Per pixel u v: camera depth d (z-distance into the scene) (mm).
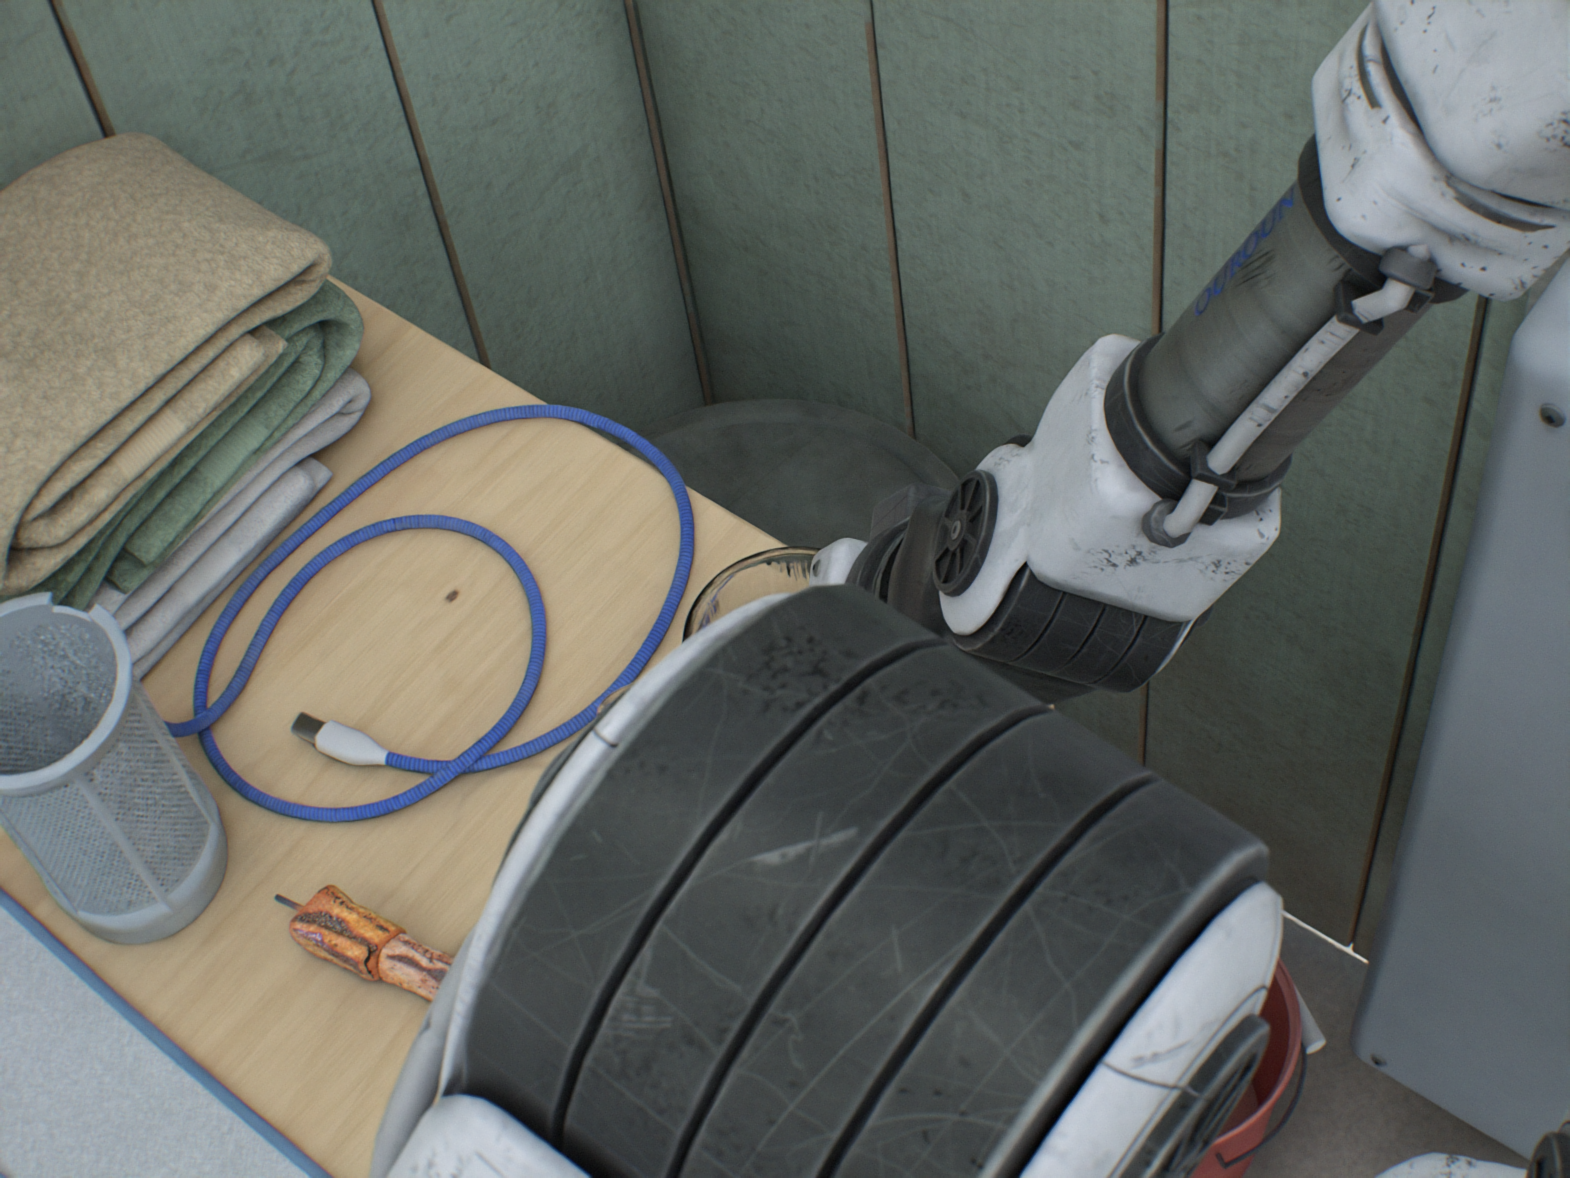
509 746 957
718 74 1509
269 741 967
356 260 1416
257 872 931
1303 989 1824
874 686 288
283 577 1016
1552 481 954
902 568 724
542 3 1443
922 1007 261
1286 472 622
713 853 272
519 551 1014
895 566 731
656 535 1013
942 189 1442
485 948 285
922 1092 258
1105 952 263
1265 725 1652
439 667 982
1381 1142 1741
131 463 912
